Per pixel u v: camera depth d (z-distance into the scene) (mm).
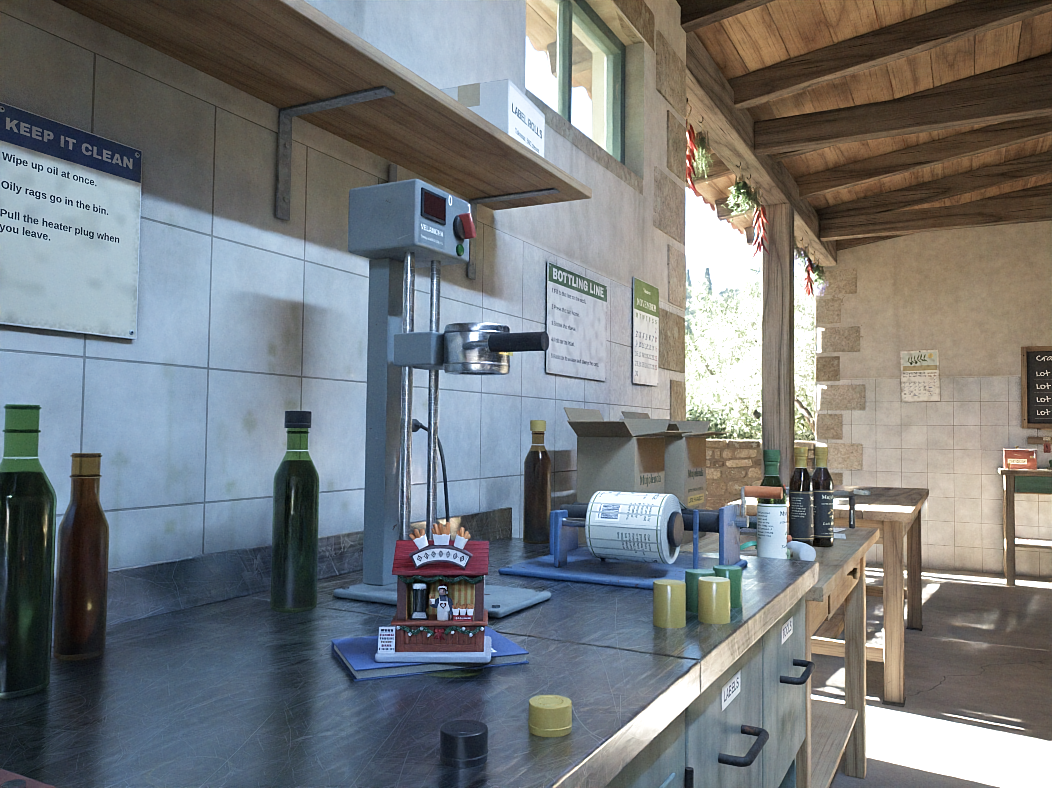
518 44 2152
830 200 6458
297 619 1114
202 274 1254
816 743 2442
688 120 4074
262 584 1295
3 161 988
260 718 733
